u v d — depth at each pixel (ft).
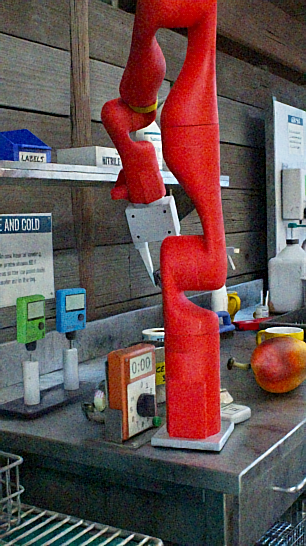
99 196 6.725
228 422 3.952
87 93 6.444
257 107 10.105
